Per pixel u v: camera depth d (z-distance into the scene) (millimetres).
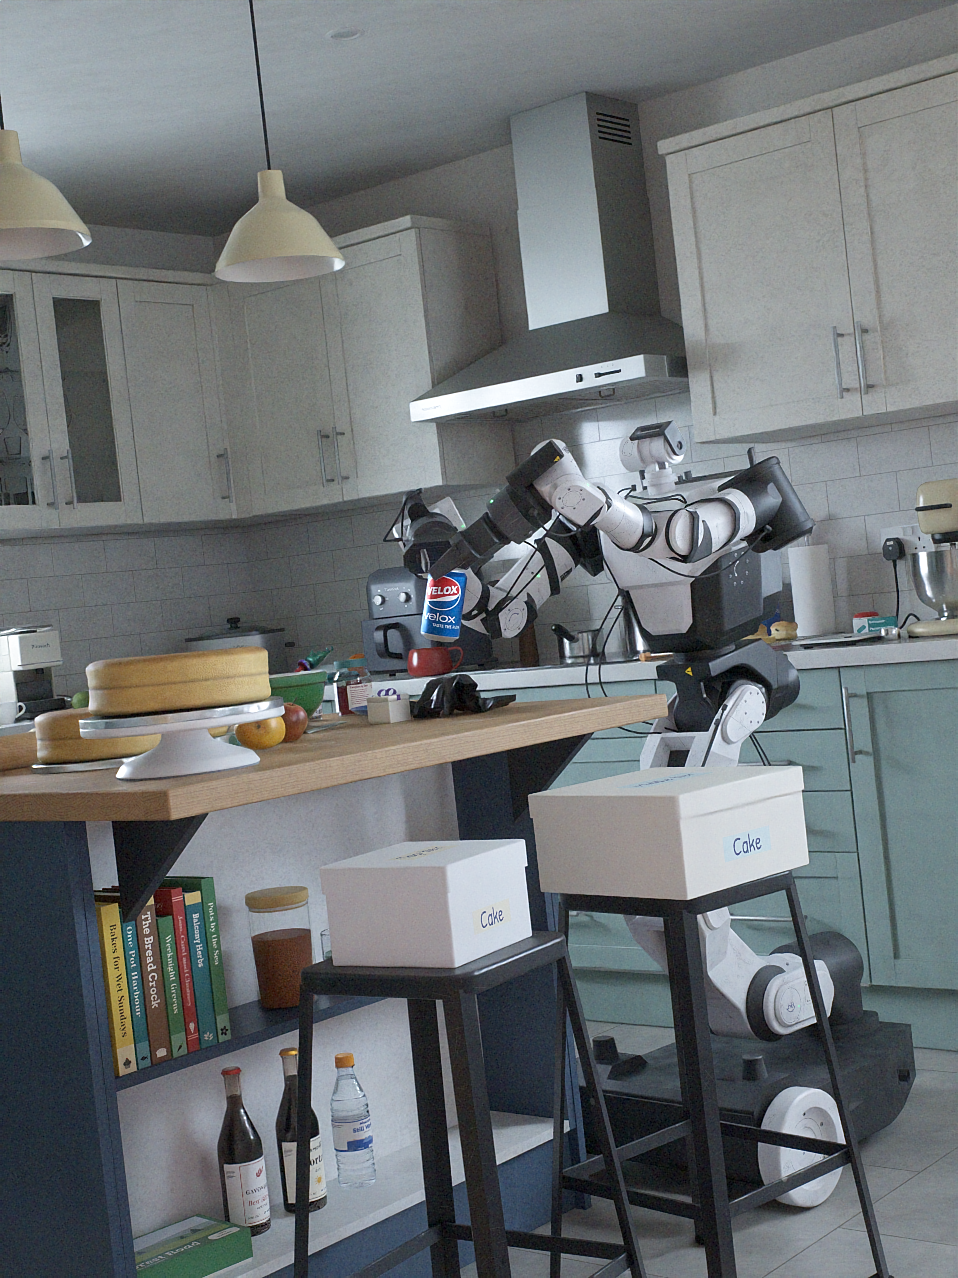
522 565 3533
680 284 4570
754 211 4427
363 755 2556
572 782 4618
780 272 4396
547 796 2763
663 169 4985
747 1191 3287
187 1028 2643
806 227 4341
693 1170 3042
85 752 2774
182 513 5508
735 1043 3656
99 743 2775
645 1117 3331
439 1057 2608
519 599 3458
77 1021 2495
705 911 2636
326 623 5949
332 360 5356
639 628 3473
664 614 3409
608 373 4563
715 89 4859
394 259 5179
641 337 4670
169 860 2476
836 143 4264
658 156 4991
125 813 2344
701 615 3372
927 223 4146
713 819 2640
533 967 2363
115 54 4111
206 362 5621
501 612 3433
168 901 2643
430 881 2290
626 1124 3365
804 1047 3570
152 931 2606
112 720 2426
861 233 4243
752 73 4784
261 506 5601
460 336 5227
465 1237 2624
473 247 5298
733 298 4485
